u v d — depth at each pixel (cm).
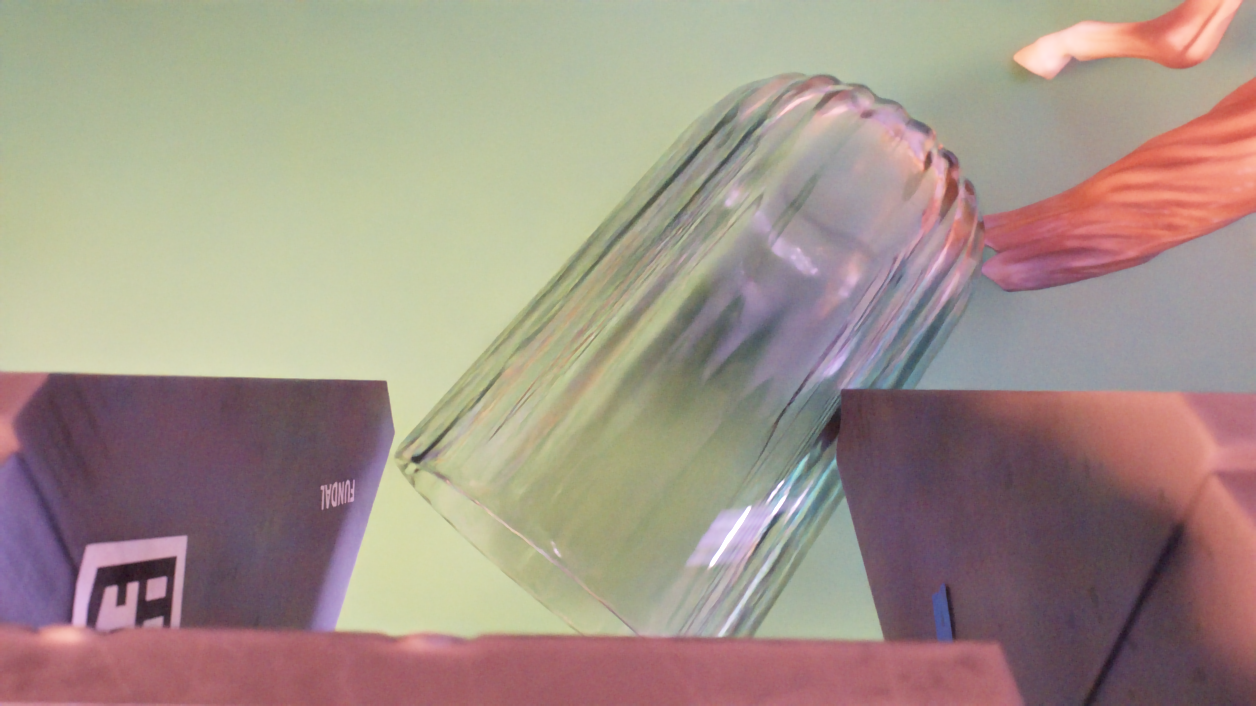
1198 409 5.9
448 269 19.9
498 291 20.1
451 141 20.5
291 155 19.6
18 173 18.1
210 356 18.4
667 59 22.3
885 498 12.3
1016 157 24.4
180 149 19.0
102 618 6.7
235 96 19.5
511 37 21.4
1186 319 24.8
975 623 9.2
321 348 18.9
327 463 11.9
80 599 6.4
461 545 18.9
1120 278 24.5
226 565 8.8
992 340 23.1
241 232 19.0
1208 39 19.2
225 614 8.8
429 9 21.0
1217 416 5.8
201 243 18.7
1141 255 17.8
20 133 18.3
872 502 13.0
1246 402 5.9
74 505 6.3
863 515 13.4
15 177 18.1
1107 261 18.0
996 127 24.5
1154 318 24.6
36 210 18.1
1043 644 7.8
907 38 24.3
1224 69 27.0
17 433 5.7
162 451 7.5
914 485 11.2
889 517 12.2
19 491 5.8
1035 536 8.0
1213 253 25.5
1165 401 6.1
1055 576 7.6
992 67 24.8
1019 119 24.7
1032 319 23.6
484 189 20.5
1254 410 5.9
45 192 18.2
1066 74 25.4
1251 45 27.5
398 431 19.0
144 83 19.1
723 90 22.6
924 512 10.8
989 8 25.2
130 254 18.3
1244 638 5.4
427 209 20.1
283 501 10.3
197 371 18.2
